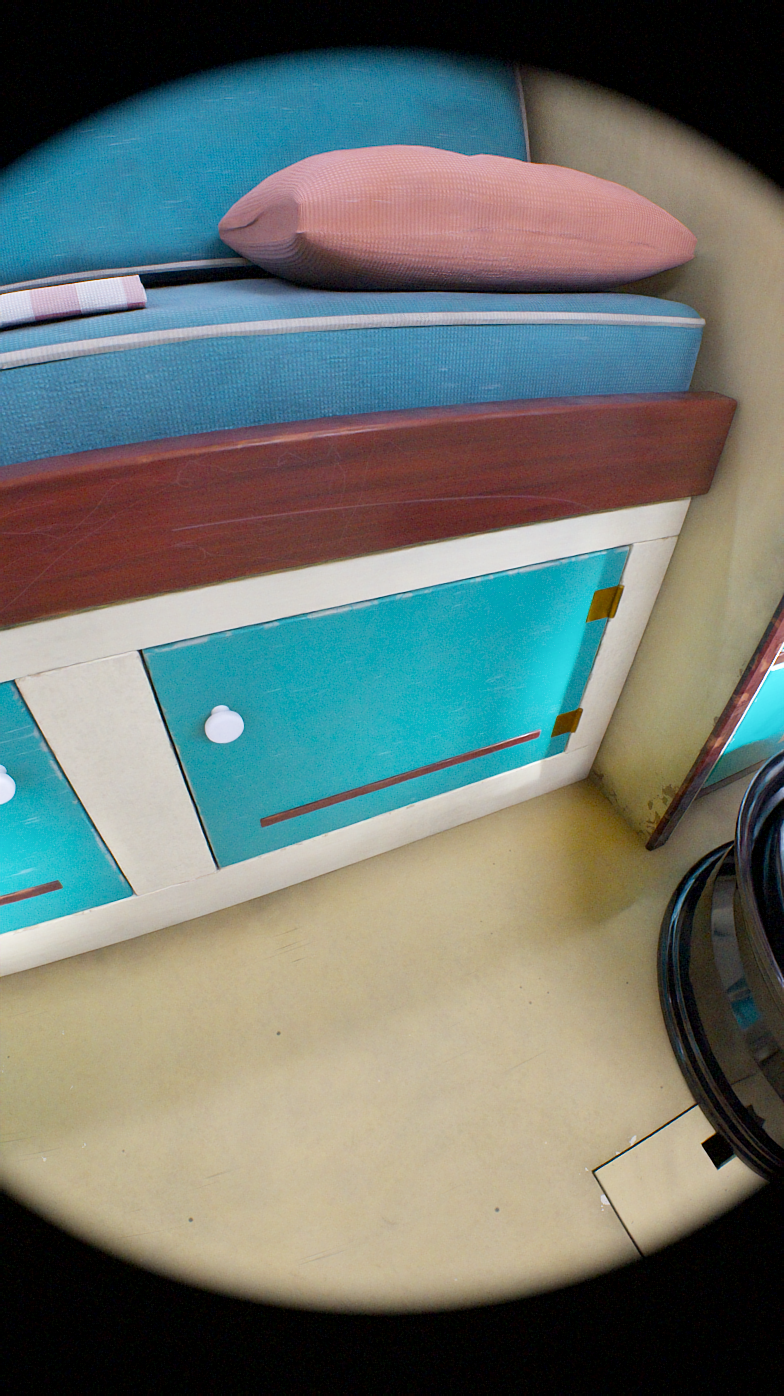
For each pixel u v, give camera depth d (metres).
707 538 0.473
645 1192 0.386
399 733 0.519
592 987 0.526
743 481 0.425
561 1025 0.499
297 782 0.505
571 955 0.552
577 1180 0.400
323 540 0.342
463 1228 0.376
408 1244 0.367
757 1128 0.392
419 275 0.325
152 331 0.274
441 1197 0.395
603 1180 0.398
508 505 0.380
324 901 0.600
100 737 0.390
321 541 0.342
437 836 0.664
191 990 0.523
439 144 0.462
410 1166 0.413
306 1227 0.376
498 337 0.345
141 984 0.525
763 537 0.422
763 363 0.378
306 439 0.300
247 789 0.485
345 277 0.320
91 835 0.446
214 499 0.300
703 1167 0.395
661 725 0.584
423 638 0.454
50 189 0.372
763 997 0.402
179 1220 0.373
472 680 0.512
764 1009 0.400
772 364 0.371
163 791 0.447
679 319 0.382
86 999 0.511
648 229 0.347
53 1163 0.396
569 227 0.328
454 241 0.309
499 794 0.665
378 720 0.496
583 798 0.706
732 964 0.443
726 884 0.504
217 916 0.584
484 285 0.350
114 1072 0.461
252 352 0.296
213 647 0.381
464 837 0.663
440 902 0.599
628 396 0.382
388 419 0.318
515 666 0.524
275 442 0.294
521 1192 0.395
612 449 0.384
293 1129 0.434
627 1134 0.425
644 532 0.478
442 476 0.346
